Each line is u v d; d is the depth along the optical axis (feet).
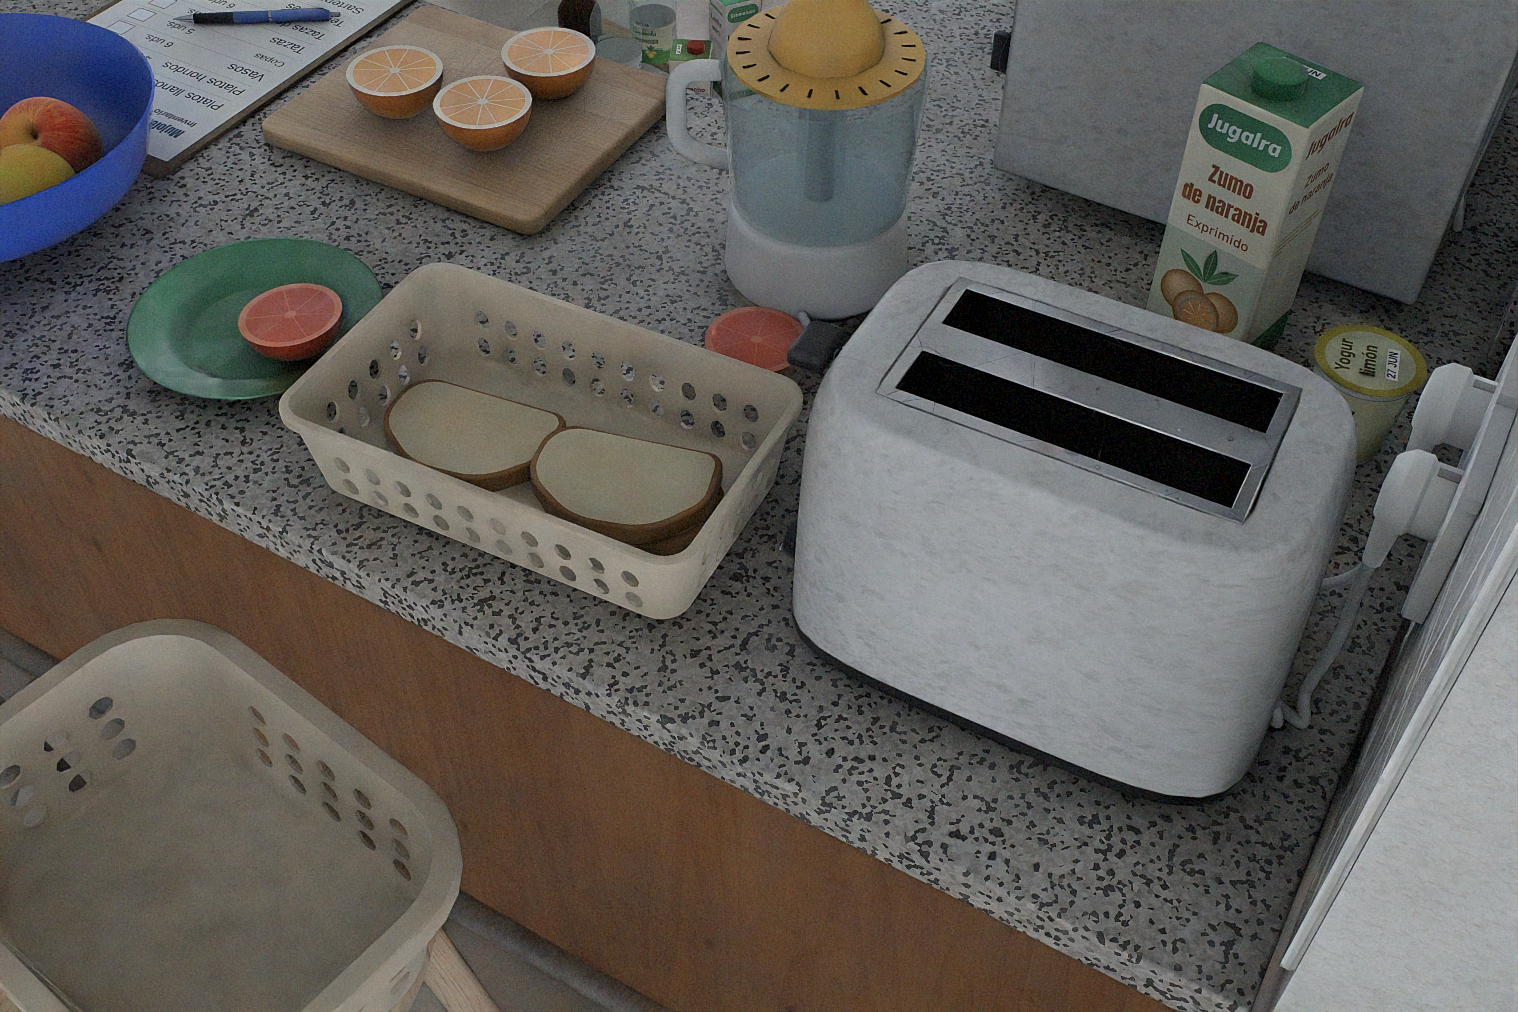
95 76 3.950
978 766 2.746
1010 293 2.663
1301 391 2.499
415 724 5.023
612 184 3.937
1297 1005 2.353
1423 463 2.350
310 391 3.091
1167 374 2.584
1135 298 3.653
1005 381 2.517
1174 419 2.450
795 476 3.234
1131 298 3.653
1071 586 2.410
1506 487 1.936
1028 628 2.517
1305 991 2.320
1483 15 3.117
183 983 3.339
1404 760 1.911
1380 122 3.366
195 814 3.627
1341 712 2.839
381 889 3.500
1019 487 2.358
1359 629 2.974
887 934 4.286
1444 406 2.481
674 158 4.020
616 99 4.111
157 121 4.076
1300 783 2.732
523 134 3.992
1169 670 2.432
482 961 5.721
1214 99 3.087
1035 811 2.685
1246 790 2.720
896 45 3.288
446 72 4.190
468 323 3.395
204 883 3.504
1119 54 3.581
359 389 3.231
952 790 2.711
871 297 3.537
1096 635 2.452
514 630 2.942
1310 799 2.709
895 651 2.725
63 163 3.659
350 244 3.751
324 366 3.111
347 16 4.458
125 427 3.305
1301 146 3.010
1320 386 2.512
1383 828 2.008
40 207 3.433
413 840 3.332
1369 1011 2.270
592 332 3.247
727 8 9.246
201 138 4.028
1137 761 2.607
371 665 4.909
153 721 3.678
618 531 2.993
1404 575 3.070
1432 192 3.405
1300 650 2.936
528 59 4.013
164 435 3.290
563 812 4.868
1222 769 2.594
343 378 3.172
